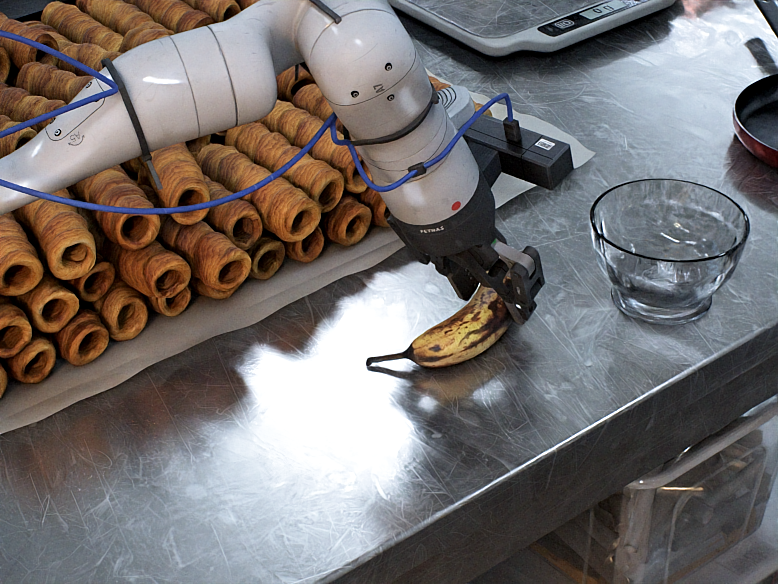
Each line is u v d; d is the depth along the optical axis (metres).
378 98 1.203
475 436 1.363
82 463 1.334
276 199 1.494
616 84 1.840
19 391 1.404
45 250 1.379
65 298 1.384
